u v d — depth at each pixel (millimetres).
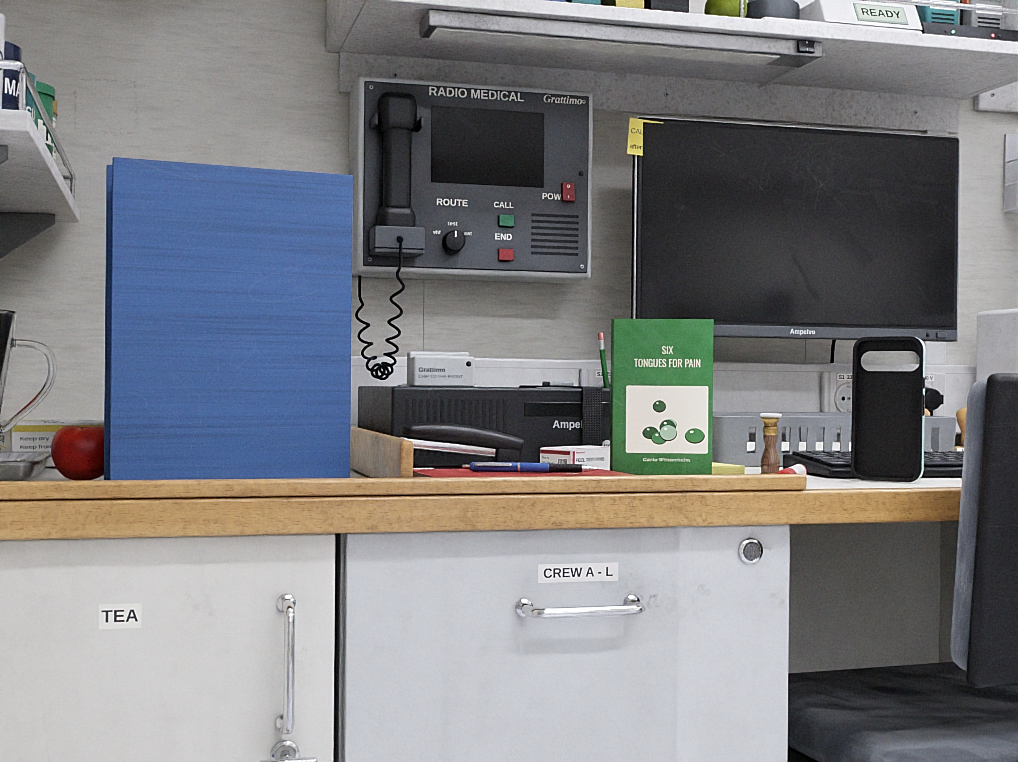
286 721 1154
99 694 1152
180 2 1814
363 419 1739
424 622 1226
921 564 2084
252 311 1258
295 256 1275
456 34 1669
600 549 1270
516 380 1892
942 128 2107
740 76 1984
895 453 1415
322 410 1287
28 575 1136
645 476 1252
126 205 1210
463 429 1441
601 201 1974
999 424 1201
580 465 1318
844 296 1884
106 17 1789
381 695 1216
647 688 1284
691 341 1399
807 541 2032
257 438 1261
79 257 1782
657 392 1401
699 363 1399
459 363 1648
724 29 1723
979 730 1396
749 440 2039
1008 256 2156
